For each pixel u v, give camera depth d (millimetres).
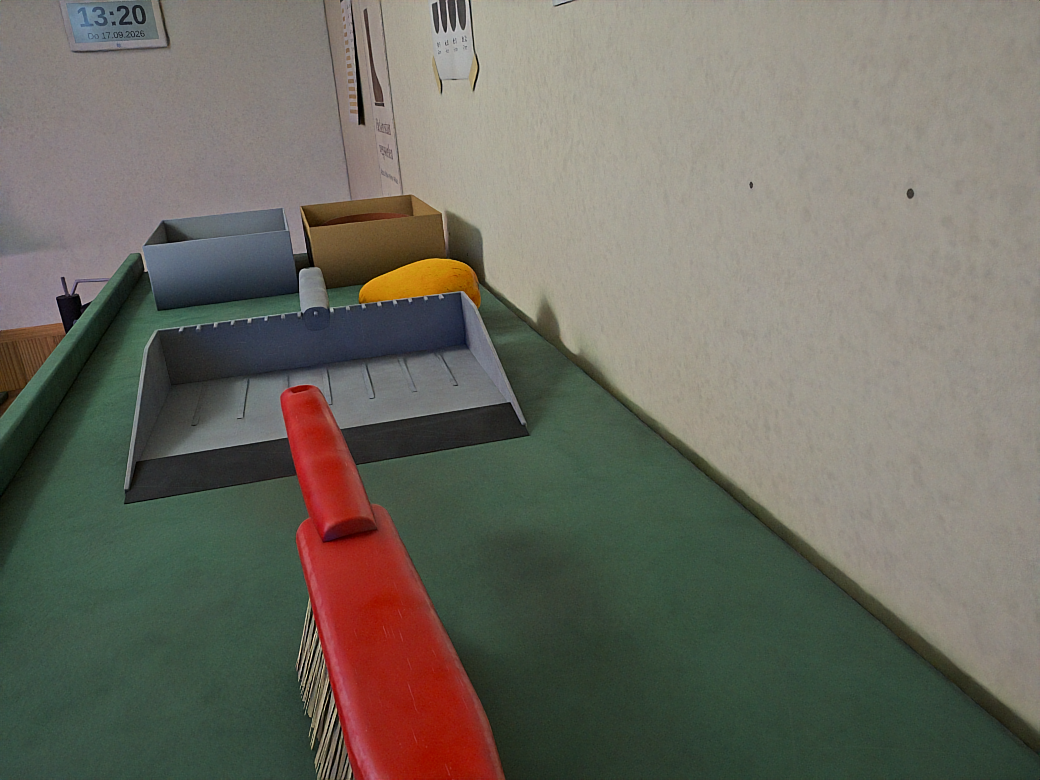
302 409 379
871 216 330
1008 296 273
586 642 327
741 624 331
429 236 949
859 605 340
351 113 2001
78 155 2270
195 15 2244
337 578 269
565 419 538
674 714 287
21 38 2147
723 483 489
